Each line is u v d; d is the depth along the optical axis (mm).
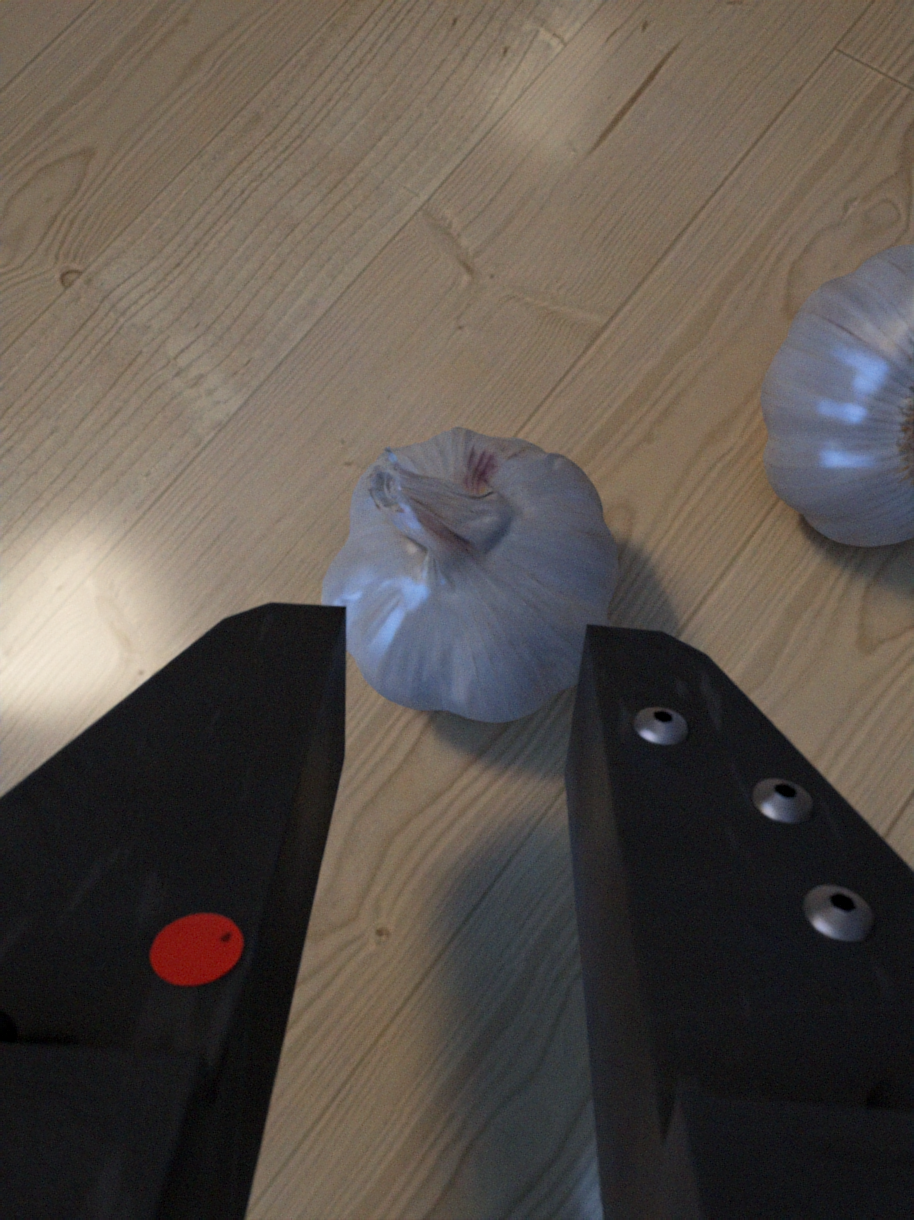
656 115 220
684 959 84
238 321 211
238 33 232
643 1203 75
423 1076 168
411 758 183
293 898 102
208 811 96
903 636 185
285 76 228
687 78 223
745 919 88
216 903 86
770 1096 74
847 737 180
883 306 153
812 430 163
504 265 212
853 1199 61
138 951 81
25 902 85
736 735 112
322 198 219
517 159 219
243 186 220
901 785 177
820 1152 63
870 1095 70
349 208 217
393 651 153
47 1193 58
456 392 204
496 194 217
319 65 229
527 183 217
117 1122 62
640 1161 77
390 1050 169
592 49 226
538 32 228
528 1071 167
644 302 207
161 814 95
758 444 197
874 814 176
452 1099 167
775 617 187
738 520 193
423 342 207
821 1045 78
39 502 201
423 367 206
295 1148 166
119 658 191
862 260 207
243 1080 82
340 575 160
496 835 178
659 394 201
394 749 184
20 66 233
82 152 225
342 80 227
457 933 174
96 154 225
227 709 110
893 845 175
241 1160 84
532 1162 164
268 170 221
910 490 158
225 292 213
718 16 227
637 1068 80
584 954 112
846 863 96
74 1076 65
